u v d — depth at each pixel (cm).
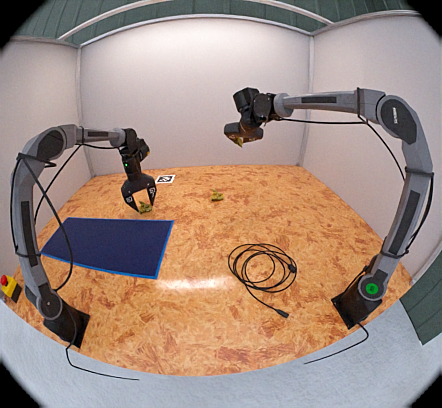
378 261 19.7
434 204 22.6
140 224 53.8
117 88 67.0
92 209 60.8
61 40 23.6
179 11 52.1
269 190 76.2
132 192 52.2
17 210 11.6
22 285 21.8
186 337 25.8
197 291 35.2
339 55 47.2
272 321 28.9
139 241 47.1
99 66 55.6
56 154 18.0
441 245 18.1
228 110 85.0
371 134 47.2
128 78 65.4
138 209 61.8
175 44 59.3
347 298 26.9
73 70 47.8
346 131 61.5
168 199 68.4
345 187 68.2
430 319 34.7
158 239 48.3
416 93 19.3
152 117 81.1
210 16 49.9
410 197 14.0
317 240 48.8
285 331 26.6
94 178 90.4
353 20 24.6
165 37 55.6
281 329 27.1
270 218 58.6
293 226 54.9
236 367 20.9
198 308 31.6
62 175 61.8
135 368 18.2
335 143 71.1
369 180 52.7
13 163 26.5
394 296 26.5
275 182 83.7
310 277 37.6
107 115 74.4
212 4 51.3
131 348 21.7
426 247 24.9
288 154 103.5
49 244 39.7
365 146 52.0
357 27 26.4
